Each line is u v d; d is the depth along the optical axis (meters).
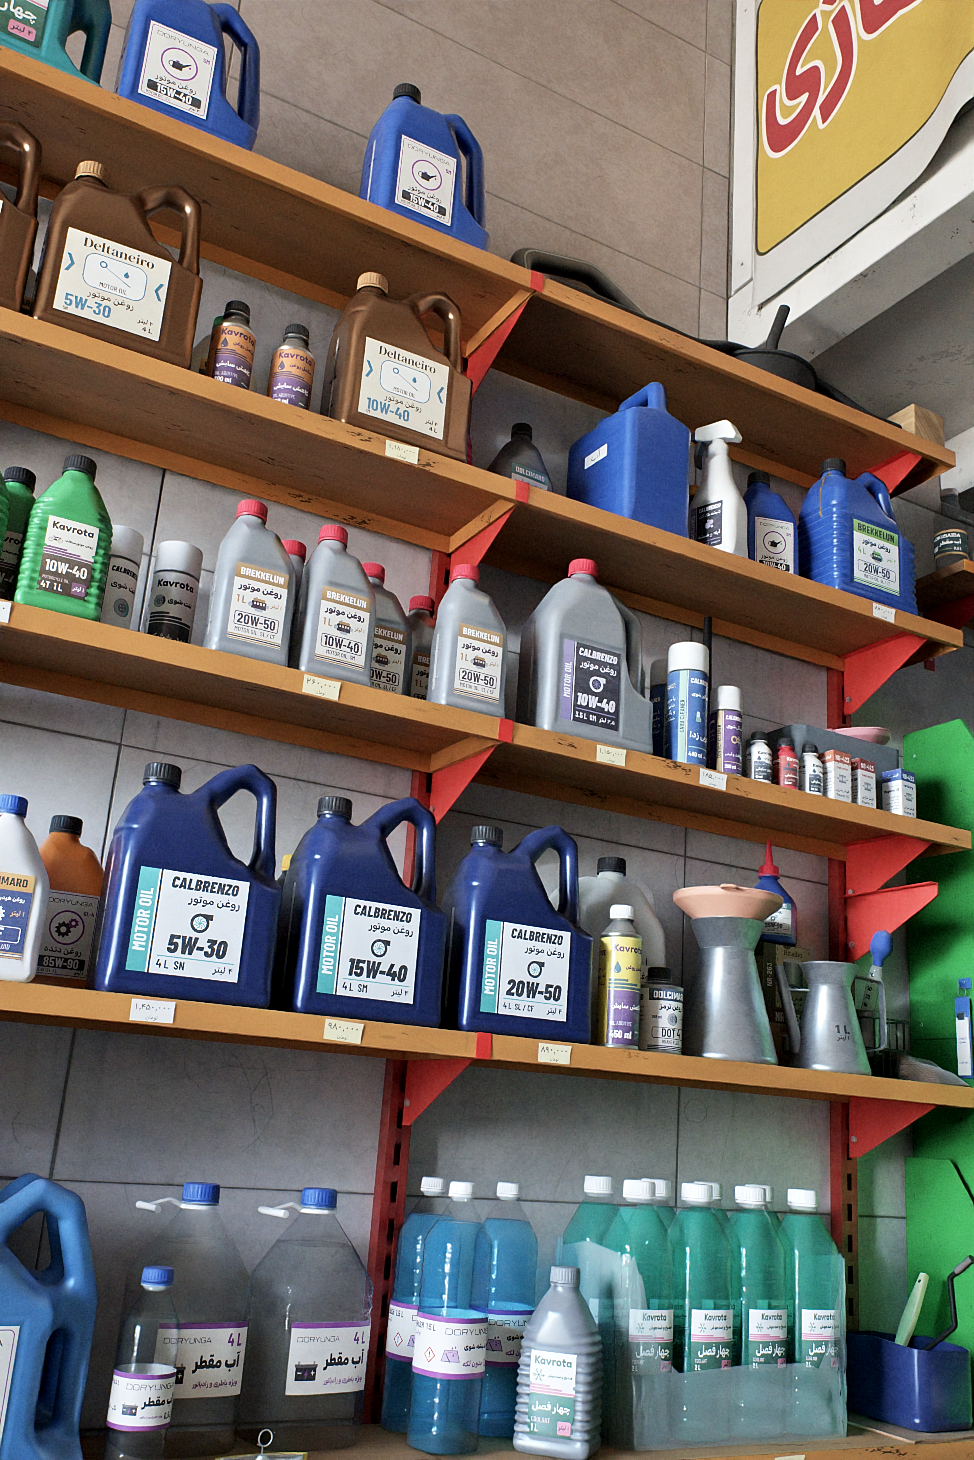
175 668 1.714
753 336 2.535
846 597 2.237
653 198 2.603
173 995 1.523
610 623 1.976
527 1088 2.012
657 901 2.216
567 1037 1.773
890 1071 2.122
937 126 2.134
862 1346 2.039
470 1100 1.960
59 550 1.574
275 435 1.856
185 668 1.620
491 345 2.163
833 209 2.377
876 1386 2.001
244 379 1.771
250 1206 1.763
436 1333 1.635
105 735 1.810
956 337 2.500
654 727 2.100
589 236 2.491
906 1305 2.134
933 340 2.514
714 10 2.831
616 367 2.284
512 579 2.217
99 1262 1.654
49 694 1.785
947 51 2.166
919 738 2.549
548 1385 1.656
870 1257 2.269
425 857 1.778
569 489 2.228
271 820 1.674
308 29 2.267
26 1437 1.329
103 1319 1.641
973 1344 2.140
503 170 2.420
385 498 2.019
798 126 2.524
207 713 1.858
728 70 2.808
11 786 1.732
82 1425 1.603
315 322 2.137
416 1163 1.895
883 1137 2.201
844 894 2.423
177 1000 1.518
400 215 1.944
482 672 1.842
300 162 2.195
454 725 1.789
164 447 1.912
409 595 2.108
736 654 2.435
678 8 2.773
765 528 2.274
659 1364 1.753
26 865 1.492
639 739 1.954
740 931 2.003
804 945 2.356
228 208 1.954
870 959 2.428
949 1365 1.968
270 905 1.605
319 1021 1.598
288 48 2.237
